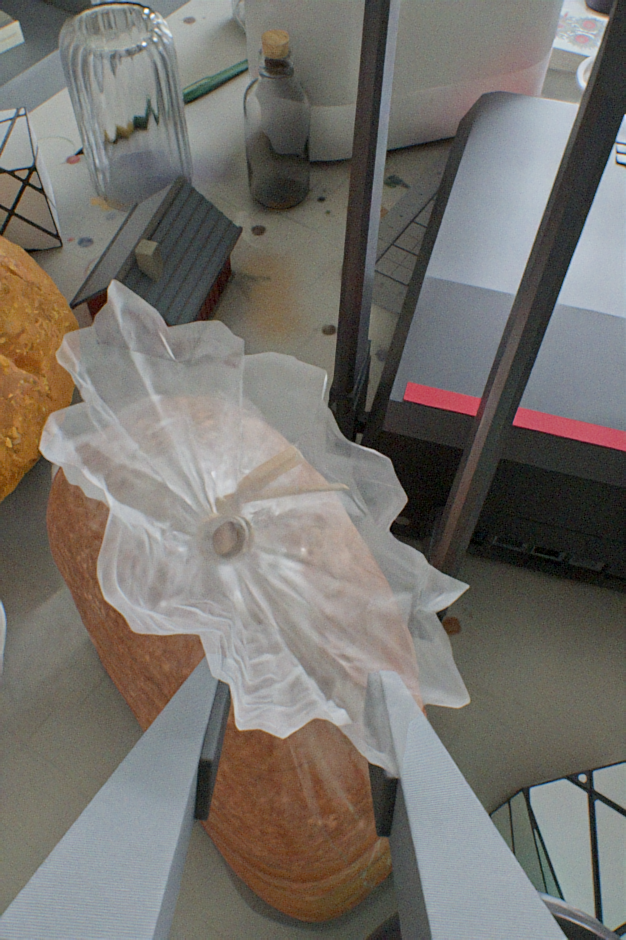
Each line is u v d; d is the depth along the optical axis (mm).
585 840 251
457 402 296
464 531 227
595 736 325
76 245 476
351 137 501
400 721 123
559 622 351
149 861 86
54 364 355
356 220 251
